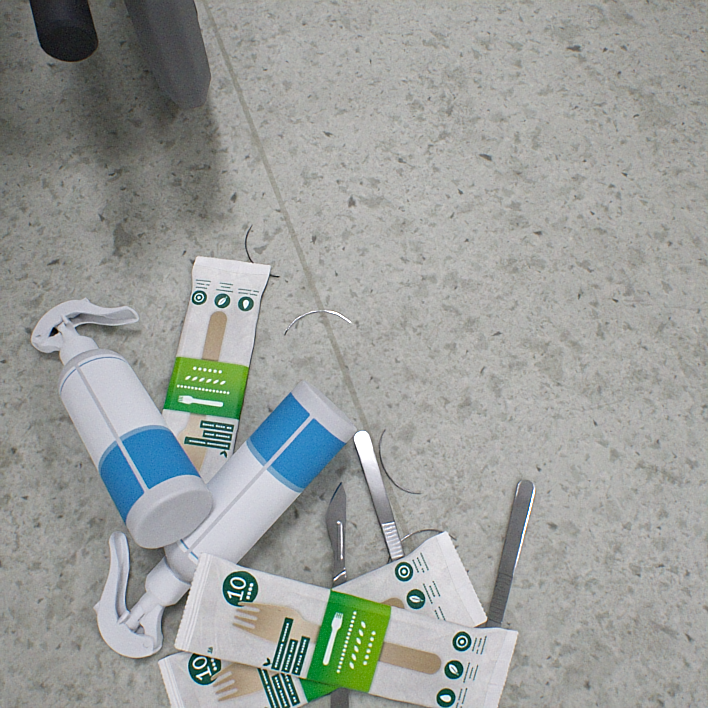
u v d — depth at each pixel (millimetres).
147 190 464
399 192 465
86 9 296
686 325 434
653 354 427
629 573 382
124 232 453
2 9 517
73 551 383
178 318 432
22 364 420
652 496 397
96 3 520
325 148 477
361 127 483
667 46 511
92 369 361
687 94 496
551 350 427
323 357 424
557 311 436
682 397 418
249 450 348
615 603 377
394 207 461
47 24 284
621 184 469
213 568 339
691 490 398
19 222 454
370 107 489
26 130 479
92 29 294
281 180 468
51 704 357
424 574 366
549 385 419
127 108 487
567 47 510
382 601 362
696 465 403
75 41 296
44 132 479
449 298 439
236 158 473
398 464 402
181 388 408
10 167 469
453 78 499
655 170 473
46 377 418
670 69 504
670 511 394
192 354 415
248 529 343
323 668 342
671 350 428
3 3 519
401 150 477
